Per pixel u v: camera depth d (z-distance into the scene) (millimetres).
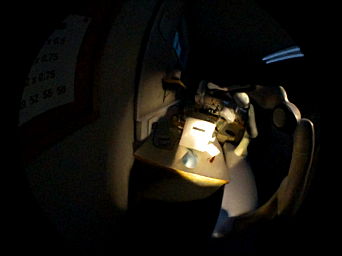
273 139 1231
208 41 1006
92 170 182
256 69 1049
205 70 1853
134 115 362
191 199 516
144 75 336
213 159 469
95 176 194
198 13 369
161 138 574
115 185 312
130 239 311
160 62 422
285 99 110
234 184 460
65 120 85
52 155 55
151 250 240
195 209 690
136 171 538
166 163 425
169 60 531
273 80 859
